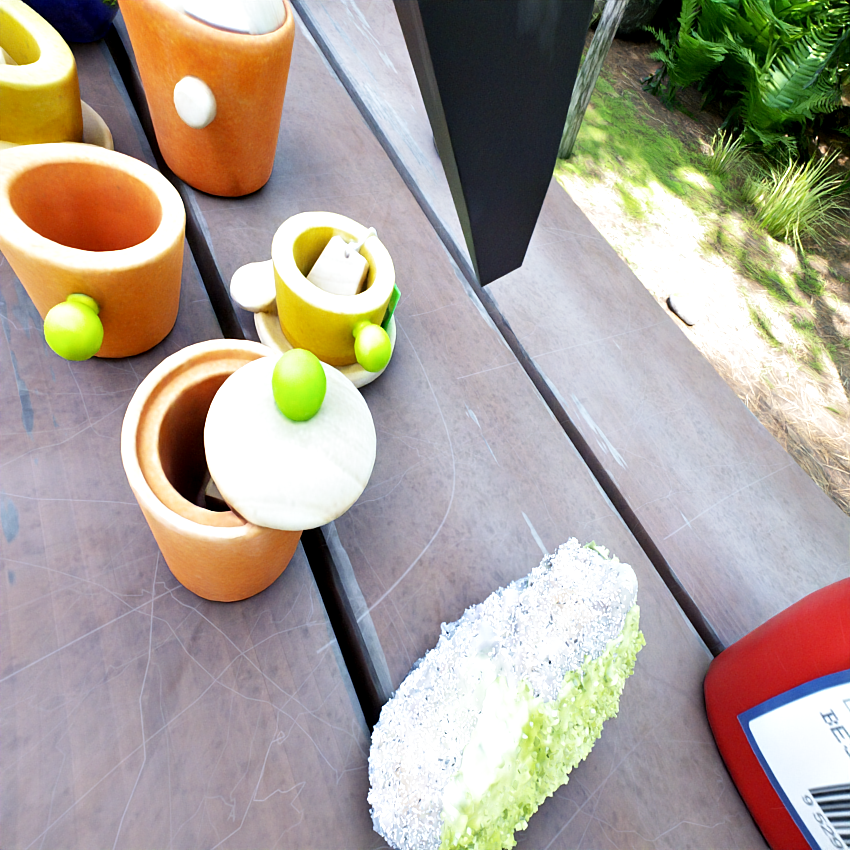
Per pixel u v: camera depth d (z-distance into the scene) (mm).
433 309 286
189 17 220
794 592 259
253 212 279
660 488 268
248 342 171
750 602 246
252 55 232
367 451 154
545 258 352
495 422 255
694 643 223
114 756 144
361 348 204
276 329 228
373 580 191
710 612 235
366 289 232
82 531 170
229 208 274
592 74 2185
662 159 2764
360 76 404
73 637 155
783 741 176
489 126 79
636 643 159
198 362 164
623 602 149
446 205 347
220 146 253
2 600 156
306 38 407
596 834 171
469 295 303
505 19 72
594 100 2916
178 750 148
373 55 431
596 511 245
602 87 3079
